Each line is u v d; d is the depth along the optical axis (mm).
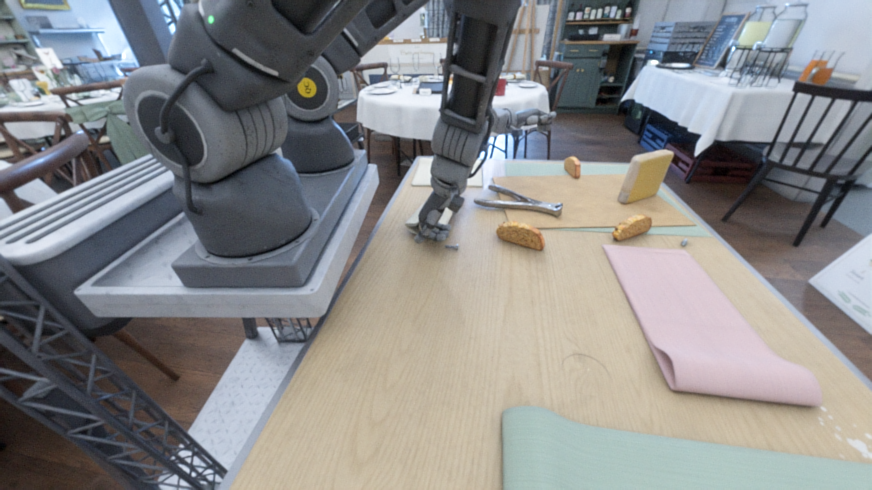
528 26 3080
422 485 313
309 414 374
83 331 453
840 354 419
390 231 708
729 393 369
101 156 2416
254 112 335
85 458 1015
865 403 365
